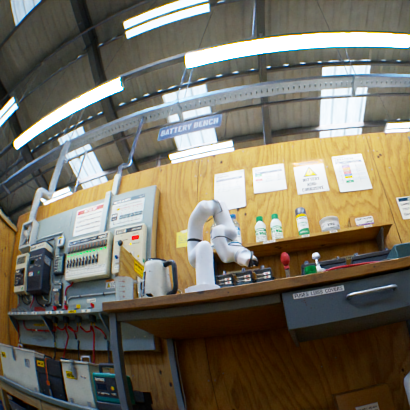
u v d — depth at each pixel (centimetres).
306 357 157.0
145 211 169.8
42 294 121.2
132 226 157.8
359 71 613.6
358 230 176.6
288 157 211.8
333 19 494.7
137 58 410.9
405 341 167.5
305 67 550.4
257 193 196.3
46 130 390.8
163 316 93.4
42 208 161.4
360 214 199.1
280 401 144.0
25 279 117.1
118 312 89.8
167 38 408.5
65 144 196.5
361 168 214.9
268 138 637.0
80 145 218.5
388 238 194.3
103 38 327.1
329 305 103.4
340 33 172.7
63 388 83.4
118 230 154.8
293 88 271.4
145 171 192.7
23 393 57.5
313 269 108.3
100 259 144.3
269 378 148.8
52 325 118.4
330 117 699.4
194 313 96.3
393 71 629.1
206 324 126.1
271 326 153.8
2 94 172.7
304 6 456.1
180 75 487.2
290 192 199.7
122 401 74.2
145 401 111.7
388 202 205.9
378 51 577.2
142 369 135.4
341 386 152.3
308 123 693.0
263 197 195.6
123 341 132.3
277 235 172.4
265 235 172.8
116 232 154.0
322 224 179.1
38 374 79.2
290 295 103.1
